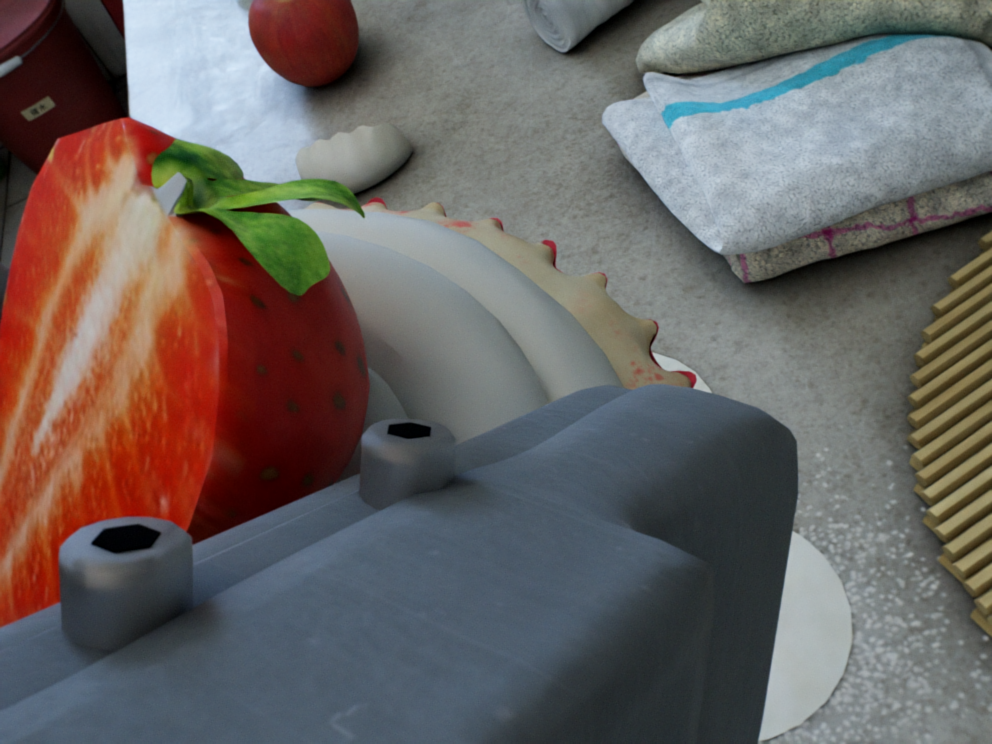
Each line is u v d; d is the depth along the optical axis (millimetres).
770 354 393
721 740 52
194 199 51
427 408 66
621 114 442
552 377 74
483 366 68
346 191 52
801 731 304
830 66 411
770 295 411
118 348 51
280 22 583
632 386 83
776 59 444
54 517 54
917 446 340
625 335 86
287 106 632
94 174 54
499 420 66
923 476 329
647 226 459
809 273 411
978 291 368
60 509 54
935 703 296
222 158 54
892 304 388
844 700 305
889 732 296
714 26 429
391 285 69
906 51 400
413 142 562
